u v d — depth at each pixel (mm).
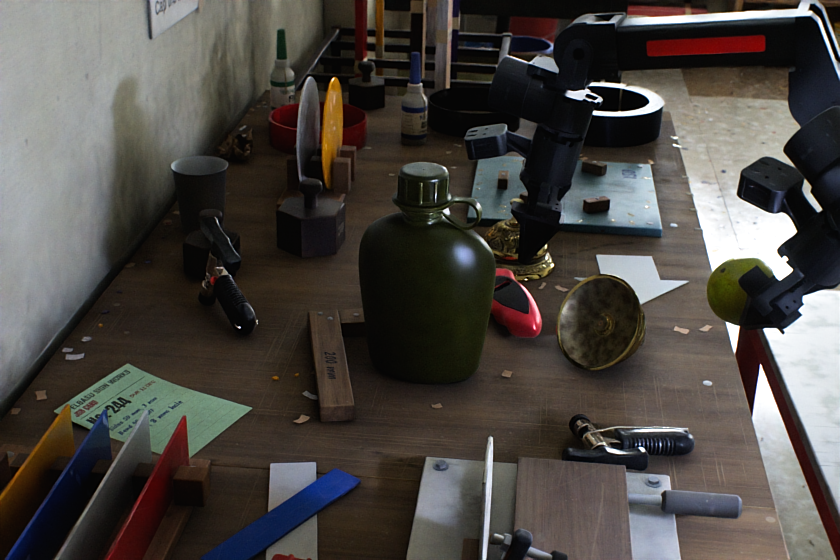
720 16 1284
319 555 958
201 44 1757
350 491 1037
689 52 1283
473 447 1104
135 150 1498
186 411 1147
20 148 1164
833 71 1225
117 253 1457
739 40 1261
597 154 1851
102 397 1156
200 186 1492
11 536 933
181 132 1687
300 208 1481
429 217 1128
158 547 943
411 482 1051
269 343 1275
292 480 1044
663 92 5051
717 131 4591
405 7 3073
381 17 2417
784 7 5594
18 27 1141
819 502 1186
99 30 1350
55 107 1241
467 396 1186
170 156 1643
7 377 1169
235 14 1938
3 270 1144
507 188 1674
